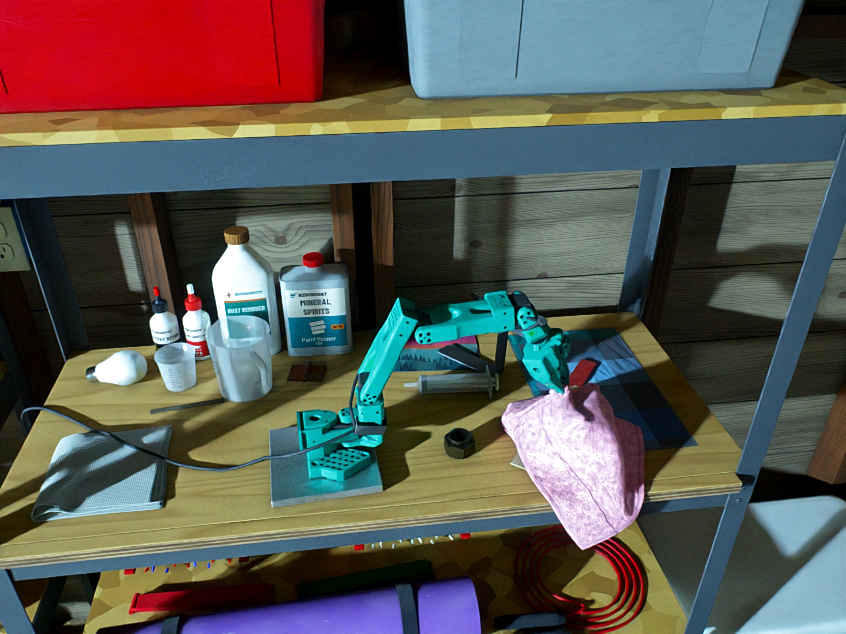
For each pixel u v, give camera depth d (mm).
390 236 1234
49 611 1301
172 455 1024
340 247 1232
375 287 1283
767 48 746
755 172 1365
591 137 706
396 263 1363
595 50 726
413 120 673
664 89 760
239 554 949
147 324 1359
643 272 1325
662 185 1225
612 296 1472
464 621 1140
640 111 699
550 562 1349
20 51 652
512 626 1213
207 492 961
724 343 1581
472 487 969
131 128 644
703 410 1114
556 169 719
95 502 934
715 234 1427
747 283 1502
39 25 642
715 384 1642
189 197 1240
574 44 720
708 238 1430
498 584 1306
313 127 663
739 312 1540
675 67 747
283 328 1405
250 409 1115
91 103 690
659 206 1242
